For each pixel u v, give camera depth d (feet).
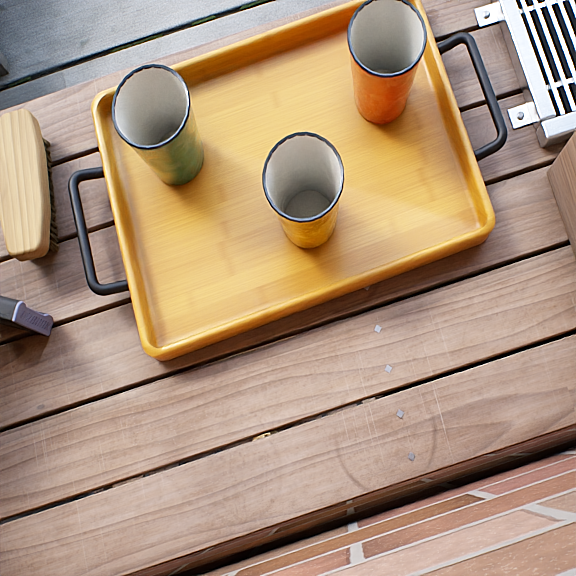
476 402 1.994
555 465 1.768
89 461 2.010
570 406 1.979
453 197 2.102
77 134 2.229
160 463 1.999
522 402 1.988
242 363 2.049
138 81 1.907
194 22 5.358
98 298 2.111
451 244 1.987
